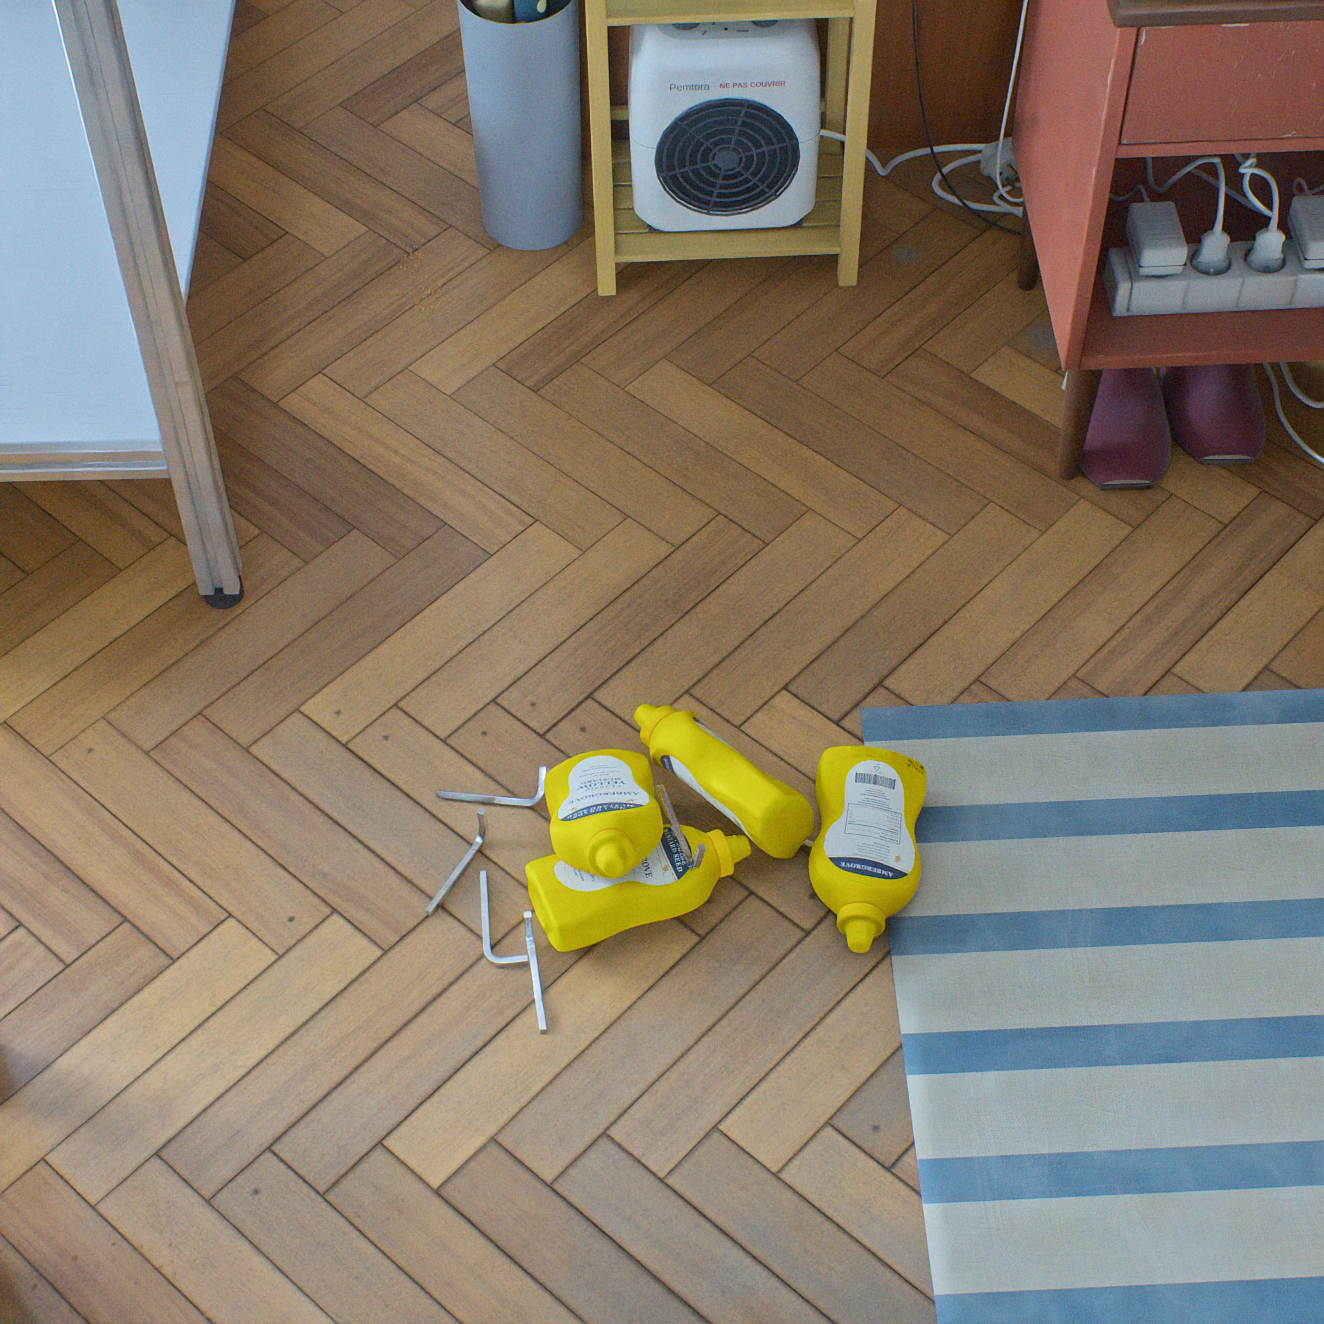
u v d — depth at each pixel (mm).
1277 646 2217
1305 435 2394
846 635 2233
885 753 2067
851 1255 1831
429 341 2500
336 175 2678
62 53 2449
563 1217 1855
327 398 2447
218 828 2099
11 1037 1965
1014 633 2232
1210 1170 1869
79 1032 1968
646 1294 1813
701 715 2174
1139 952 1999
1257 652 2213
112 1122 1914
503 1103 1920
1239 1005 1965
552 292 2547
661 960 2005
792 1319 1799
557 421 2421
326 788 2126
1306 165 2377
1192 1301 1799
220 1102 1924
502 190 2531
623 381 2457
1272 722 2155
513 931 2026
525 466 2381
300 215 2634
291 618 2255
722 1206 1859
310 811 2110
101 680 2210
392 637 2239
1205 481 2355
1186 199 2346
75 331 2177
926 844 2073
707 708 2179
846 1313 1801
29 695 2199
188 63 2435
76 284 2219
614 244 2489
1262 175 2183
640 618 2250
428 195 2654
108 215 1889
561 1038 1958
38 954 2017
